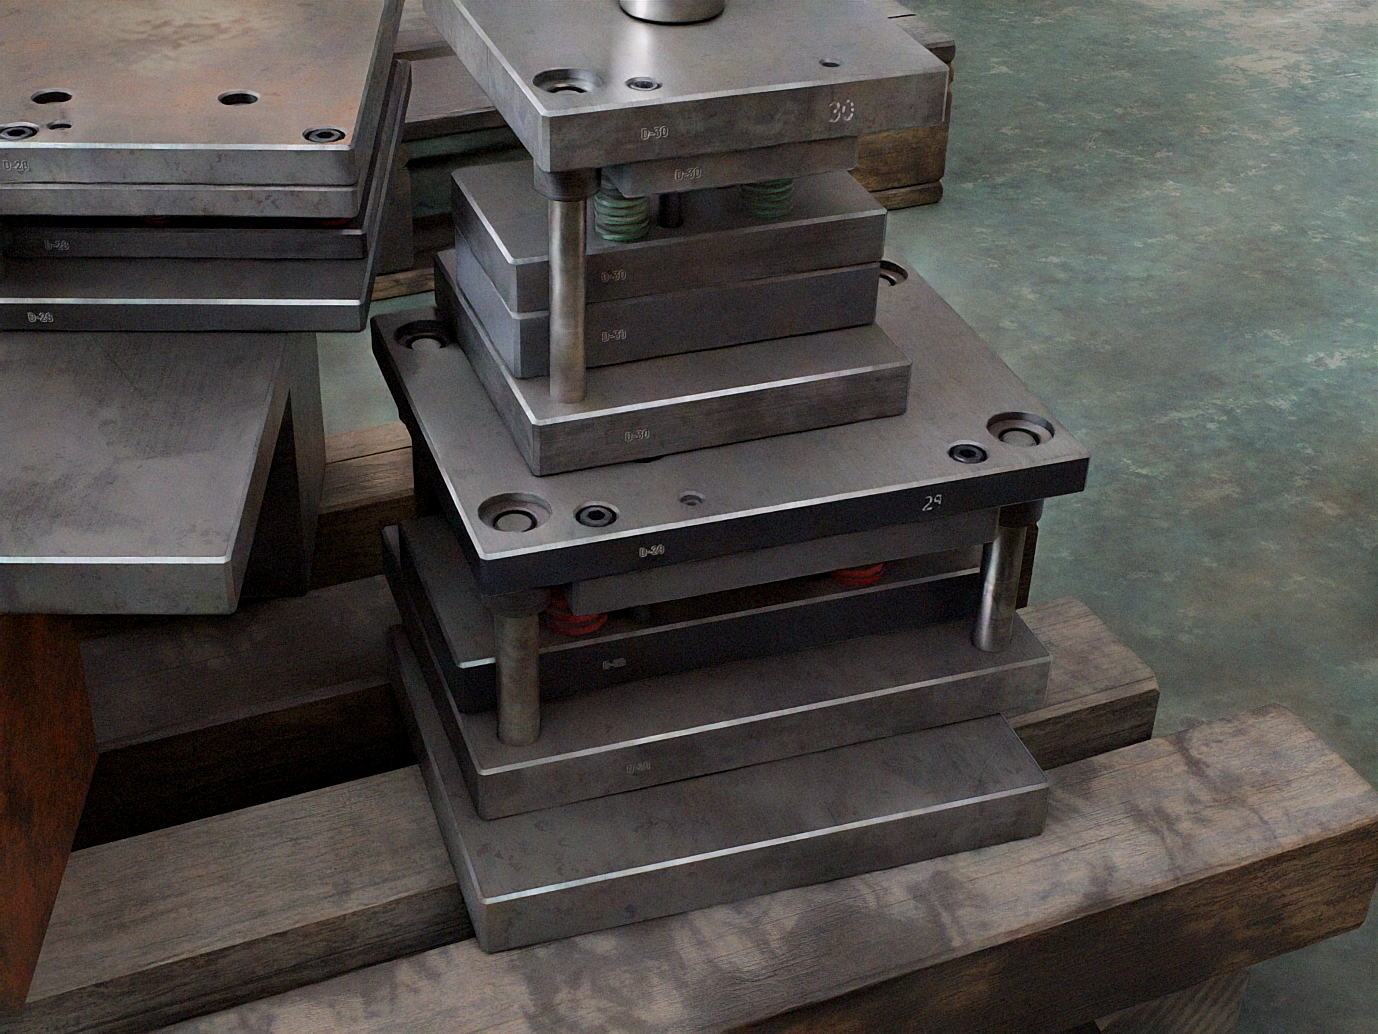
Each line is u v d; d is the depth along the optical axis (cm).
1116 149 174.1
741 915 77.6
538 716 77.3
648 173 68.6
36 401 73.4
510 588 71.0
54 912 76.7
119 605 66.4
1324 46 196.3
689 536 72.4
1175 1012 85.3
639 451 75.1
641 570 72.9
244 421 72.7
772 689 80.6
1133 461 132.2
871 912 78.0
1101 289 152.3
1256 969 95.1
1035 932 77.7
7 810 70.7
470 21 72.4
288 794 90.2
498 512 73.0
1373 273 155.9
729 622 80.6
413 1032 72.3
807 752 81.1
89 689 87.7
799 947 76.3
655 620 80.0
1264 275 155.0
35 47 81.2
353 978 74.4
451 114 142.3
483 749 77.1
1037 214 162.8
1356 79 189.4
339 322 77.9
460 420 77.4
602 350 75.7
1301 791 84.5
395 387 80.9
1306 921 85.1
